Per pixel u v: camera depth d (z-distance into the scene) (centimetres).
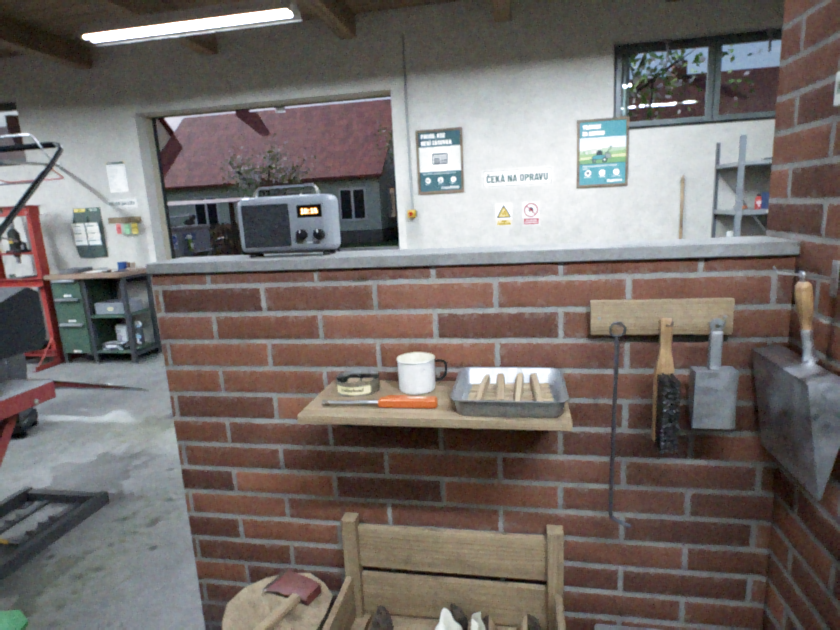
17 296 230.7
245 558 155.4
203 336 142.8
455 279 127.3
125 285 517.2
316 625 129.3
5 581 215.2
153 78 510.0
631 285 120.1
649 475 128.3
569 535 135.6
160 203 557.1
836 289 98.0
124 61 511.8
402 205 491.4
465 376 128.1
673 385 110.1
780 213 119.7
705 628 133.8
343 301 133.5
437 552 140.2
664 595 134.3
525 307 125.8
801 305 99.7
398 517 143.4
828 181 100.7
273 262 133.7
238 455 148.5
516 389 114.5
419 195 486.6
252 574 156.1
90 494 271.2
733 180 437.2
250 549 154.5
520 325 126.6
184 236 803.9
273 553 153.3
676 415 111.2
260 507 150.9
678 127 436.5
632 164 448.6
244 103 499.9
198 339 143.5
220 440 148.7
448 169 476.3
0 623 86.7
